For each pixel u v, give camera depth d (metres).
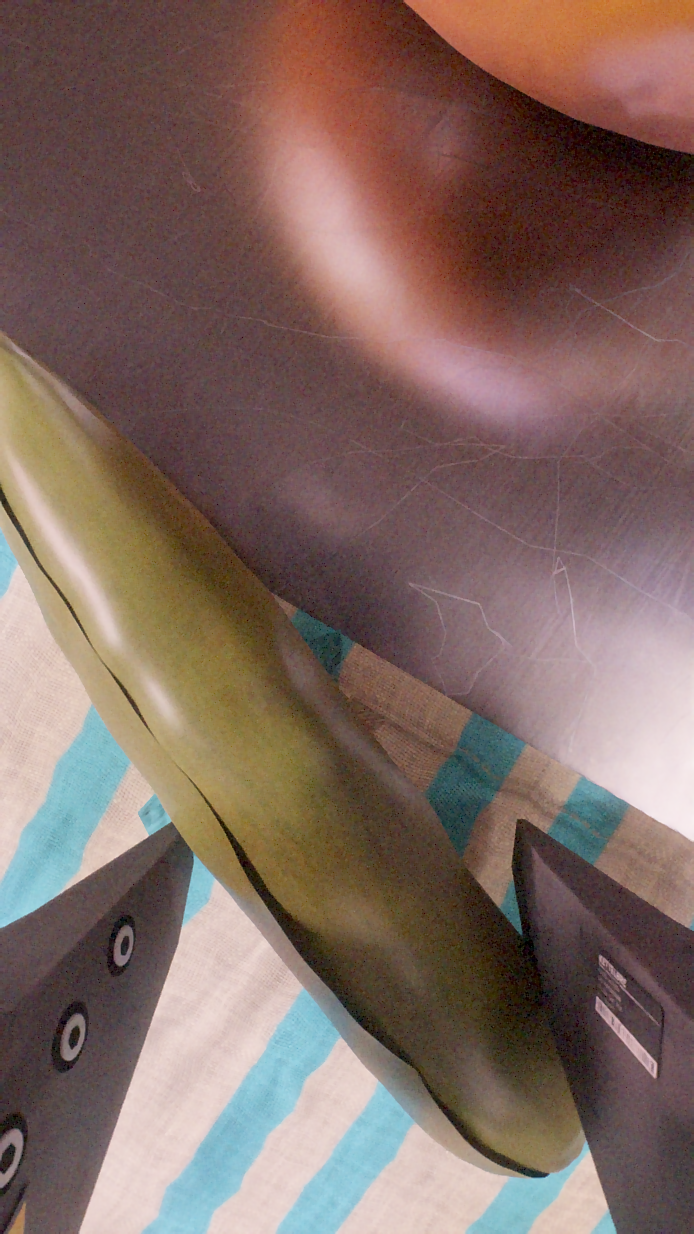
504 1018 0.096
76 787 0.127
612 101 0.082
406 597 0.127
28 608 0.125
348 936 0.093
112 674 0.094
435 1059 0.094
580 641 0.127
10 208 0.122
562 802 0.128
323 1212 0.132
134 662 0.092
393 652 0.127
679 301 0.124
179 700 0.091
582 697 0.128
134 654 0.092
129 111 0.121
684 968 0.073
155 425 0.125
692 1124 0.063
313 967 0.097
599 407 0.125
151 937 0.100
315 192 0.123
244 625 0.097
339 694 0.107
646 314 0.124
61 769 0.127
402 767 0.127
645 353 0.125
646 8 0.064
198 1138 0.131
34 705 0.126
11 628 0.125
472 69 0.121
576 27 0.070
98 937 0.083
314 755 0.093
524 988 0.100
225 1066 0.130
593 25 0.068
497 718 0.128
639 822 0.128
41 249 0.123
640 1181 0.072
